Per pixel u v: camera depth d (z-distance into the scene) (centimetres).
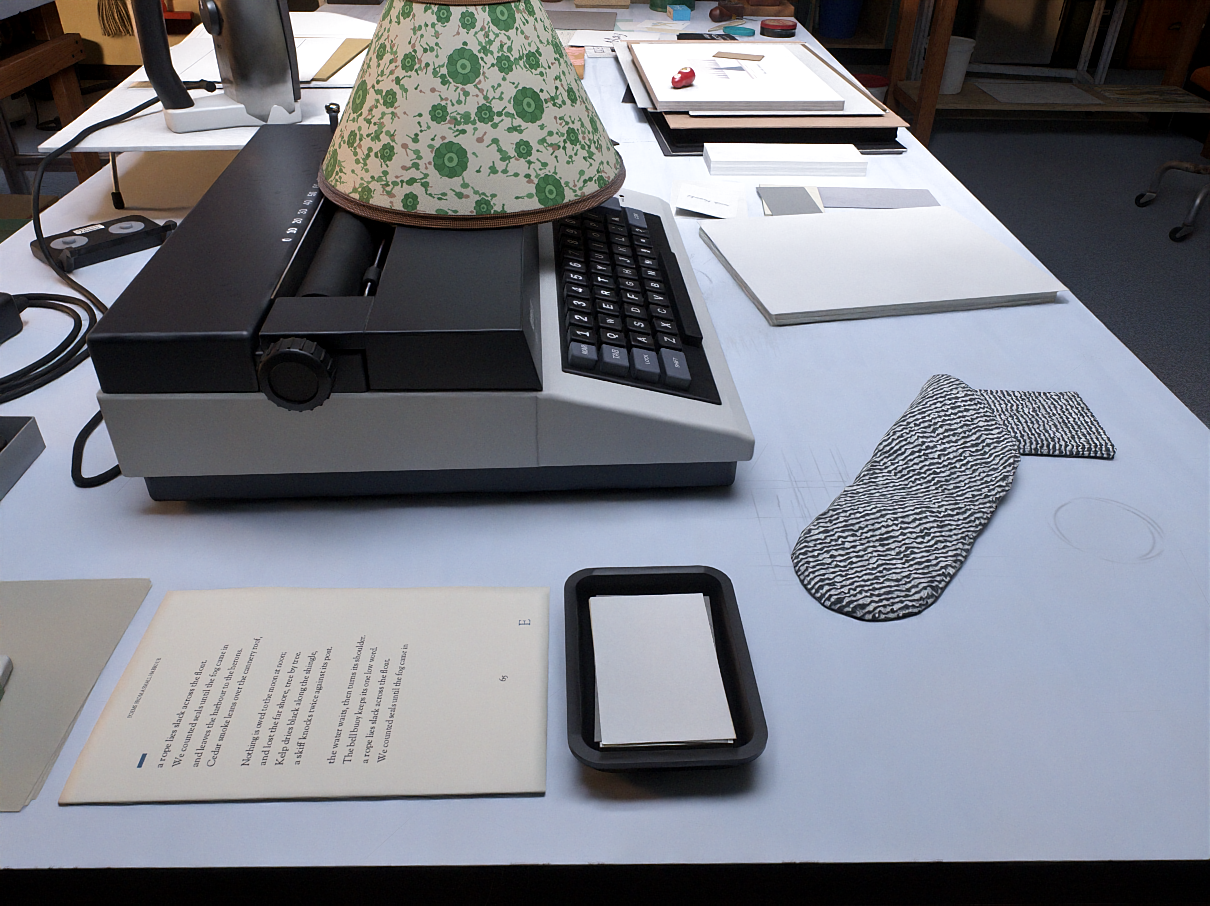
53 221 102.6
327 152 75.6
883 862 41.7
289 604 53.9
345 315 56.5
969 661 51.7
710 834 42.6
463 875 41.4
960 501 62.0
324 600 54.3
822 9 553.4
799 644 52.5
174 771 44.3
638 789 44.5
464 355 56.1
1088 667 51.5
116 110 104.7
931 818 43.5
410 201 68.2
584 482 62.5
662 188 115.7
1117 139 434.9
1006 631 53.7
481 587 55.6
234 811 43.1
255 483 60.6
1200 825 43.5
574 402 58.2
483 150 67.6
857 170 120.5
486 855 41.5
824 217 104.3
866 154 129.1
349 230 68.3
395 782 44.1
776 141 130.6
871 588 55.1
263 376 53.4
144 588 55.0
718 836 42.5
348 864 41.0
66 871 40.7
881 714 48.5
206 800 43.3
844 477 65.8
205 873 40.9
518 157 68.3
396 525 60.4
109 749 45.3
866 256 95.3
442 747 45.7
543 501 62.8
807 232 100.5
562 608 54.5
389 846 41.8
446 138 67.2
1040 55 545.0
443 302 58.2
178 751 45.2
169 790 43.6
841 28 553.0
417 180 67.9
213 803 43.4
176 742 45.6
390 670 49.9
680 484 63.2
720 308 87.9
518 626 53.0
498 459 60.1
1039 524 61.9
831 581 55.6
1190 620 54.7
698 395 62.5
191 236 66.2
